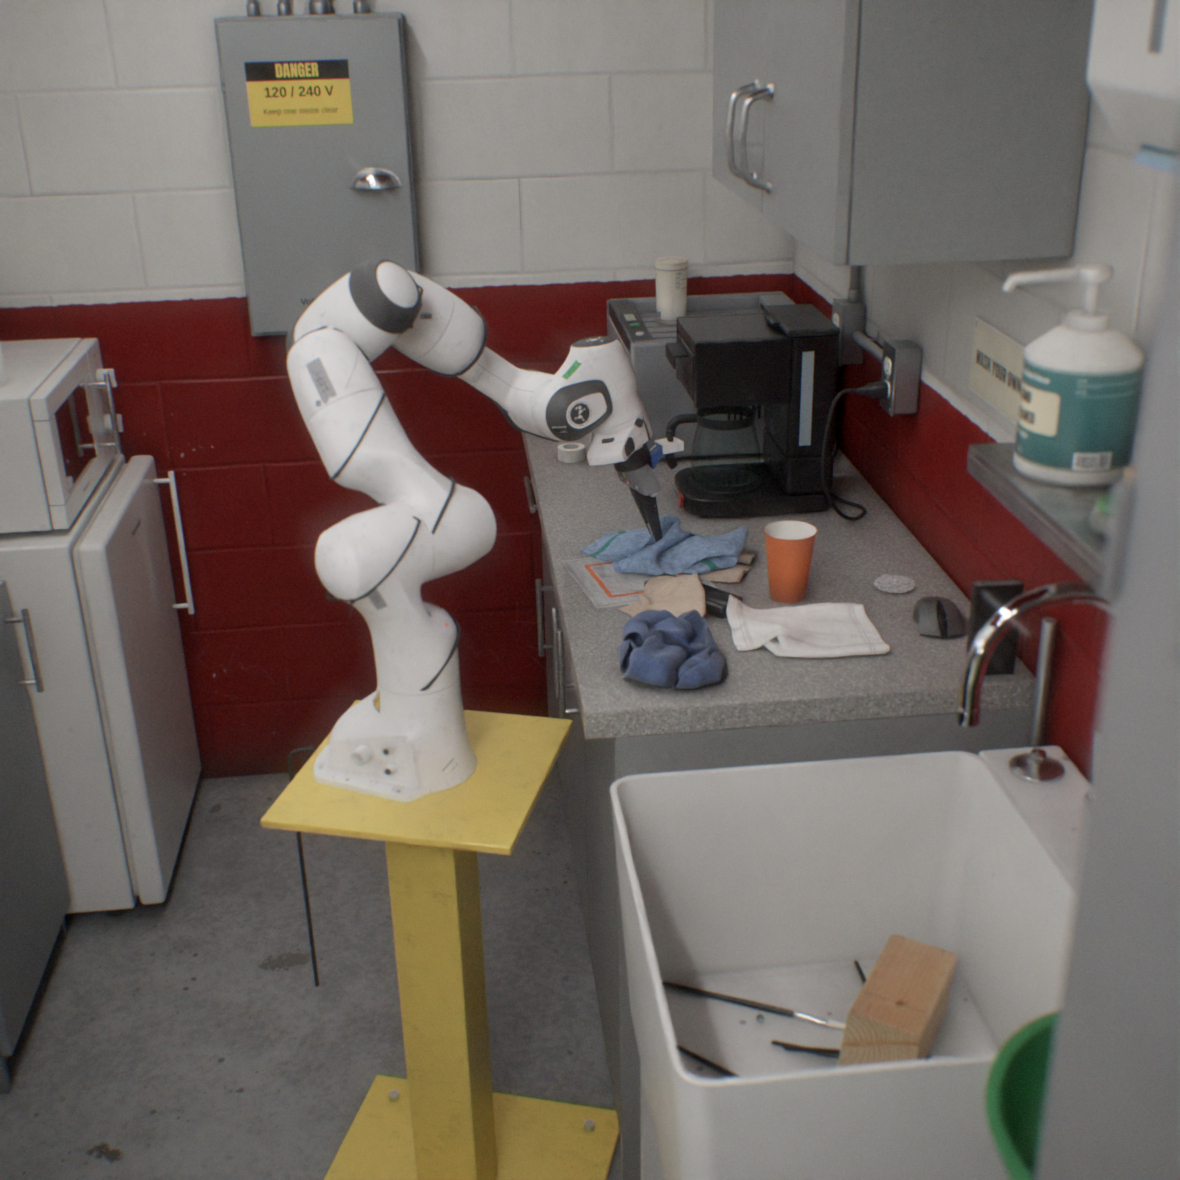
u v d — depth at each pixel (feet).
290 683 11.297
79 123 9.500
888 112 5.468
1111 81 4.438
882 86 5.427
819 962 6.427
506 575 11.121
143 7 9.263
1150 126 4.367
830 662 6.581
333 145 9.411
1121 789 2.359
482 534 6.122
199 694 11.253
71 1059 8.602
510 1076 8.387
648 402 9.075
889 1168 4.610
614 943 6.911
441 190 9.914
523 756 6.581
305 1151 7.891
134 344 10.116
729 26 7.342
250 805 11.173
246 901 10.022
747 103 6.504
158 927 9.772
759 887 6.258
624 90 9.777
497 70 9.640
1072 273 4.966
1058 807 5.725
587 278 10.264
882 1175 4.621
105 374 9.475
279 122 9.318
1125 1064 2.408
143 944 9.605
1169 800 2.197
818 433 8.126
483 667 11.418
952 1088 4.474
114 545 8.991
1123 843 2.364
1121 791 2.359
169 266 9.928
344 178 9.502
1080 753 6.004
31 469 8.634
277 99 9.261
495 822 6.080
